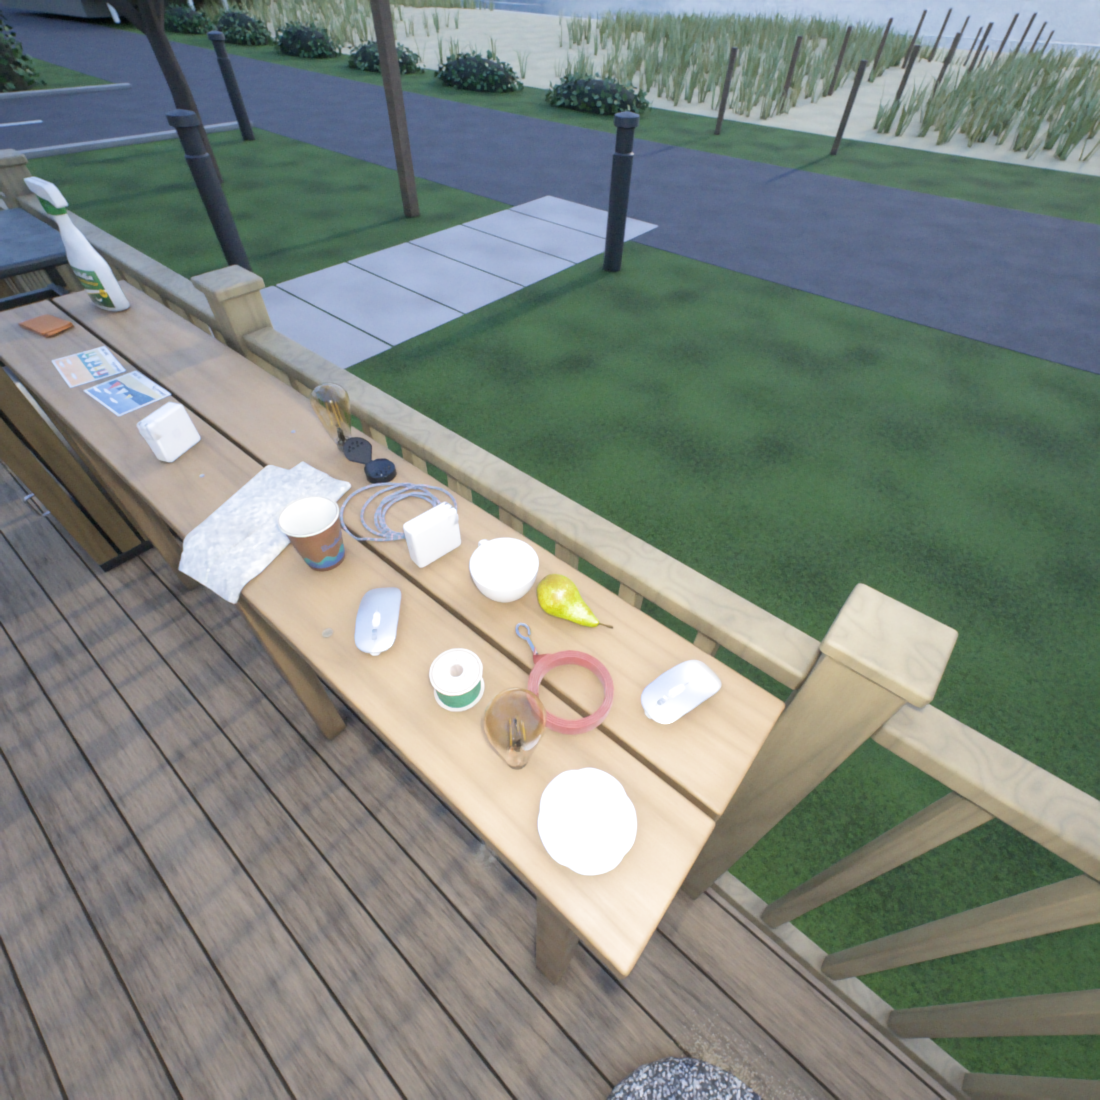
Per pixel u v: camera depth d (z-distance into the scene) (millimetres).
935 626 614
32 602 1958
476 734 657
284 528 778
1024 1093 932
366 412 1069
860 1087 1159
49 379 1170
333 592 798
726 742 656
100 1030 1198
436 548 827
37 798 1514
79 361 1221
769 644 717
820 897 1006
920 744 630
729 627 734
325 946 1299
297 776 1562
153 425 940
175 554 1892
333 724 1602
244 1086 1142
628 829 578
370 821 1485
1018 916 702
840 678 631
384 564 837
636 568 802
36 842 1441
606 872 561
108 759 1587
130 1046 1181
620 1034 1204
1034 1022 802
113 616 1923
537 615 777
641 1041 1198
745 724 672
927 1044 1106
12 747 1608
